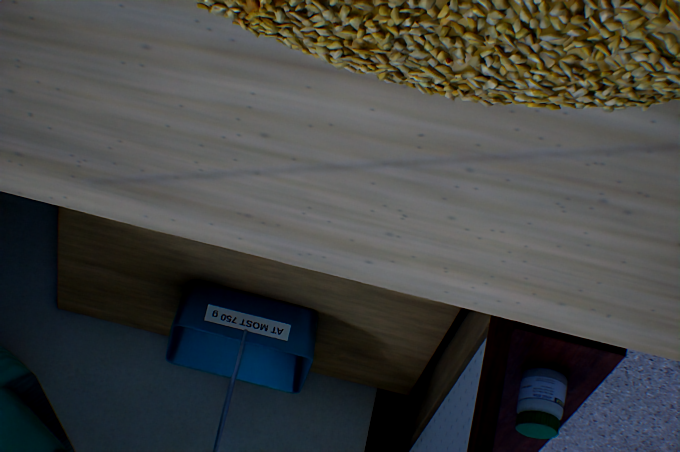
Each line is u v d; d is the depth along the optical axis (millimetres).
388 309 1885
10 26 289
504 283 344
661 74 194
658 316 344
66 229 1861
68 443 123
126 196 342
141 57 291
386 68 207
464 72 204
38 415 120
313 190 323
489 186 308
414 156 304
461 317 1916
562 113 280
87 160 330
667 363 2455
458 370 1851
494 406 1633
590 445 2823
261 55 282
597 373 1734
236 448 2056
